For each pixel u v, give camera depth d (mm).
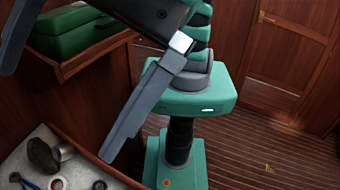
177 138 835
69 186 321
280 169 1226
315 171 1157
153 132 1533
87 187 327
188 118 767
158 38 80
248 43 1341
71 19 288
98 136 783
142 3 69
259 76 1479
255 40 1298
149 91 89
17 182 292
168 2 69
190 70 551
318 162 1226
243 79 1584
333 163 1183
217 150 1402
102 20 369
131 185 316
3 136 322
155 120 1644
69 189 315
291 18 1030
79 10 297
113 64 725
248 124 1634
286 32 1120
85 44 350
